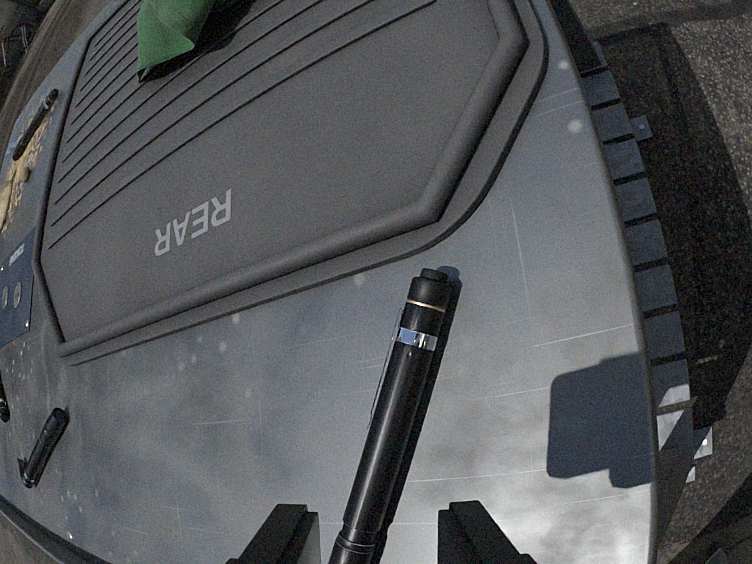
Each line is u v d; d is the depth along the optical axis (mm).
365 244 212
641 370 153
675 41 861
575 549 151
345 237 213
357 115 234
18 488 435
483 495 174
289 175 251
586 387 162
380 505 184
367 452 186
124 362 314
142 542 277
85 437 333
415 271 207
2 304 511
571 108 182
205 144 298
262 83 276
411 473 191
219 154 288
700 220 804
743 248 745
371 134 227
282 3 290
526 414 172
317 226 234
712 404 736
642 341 155
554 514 158
